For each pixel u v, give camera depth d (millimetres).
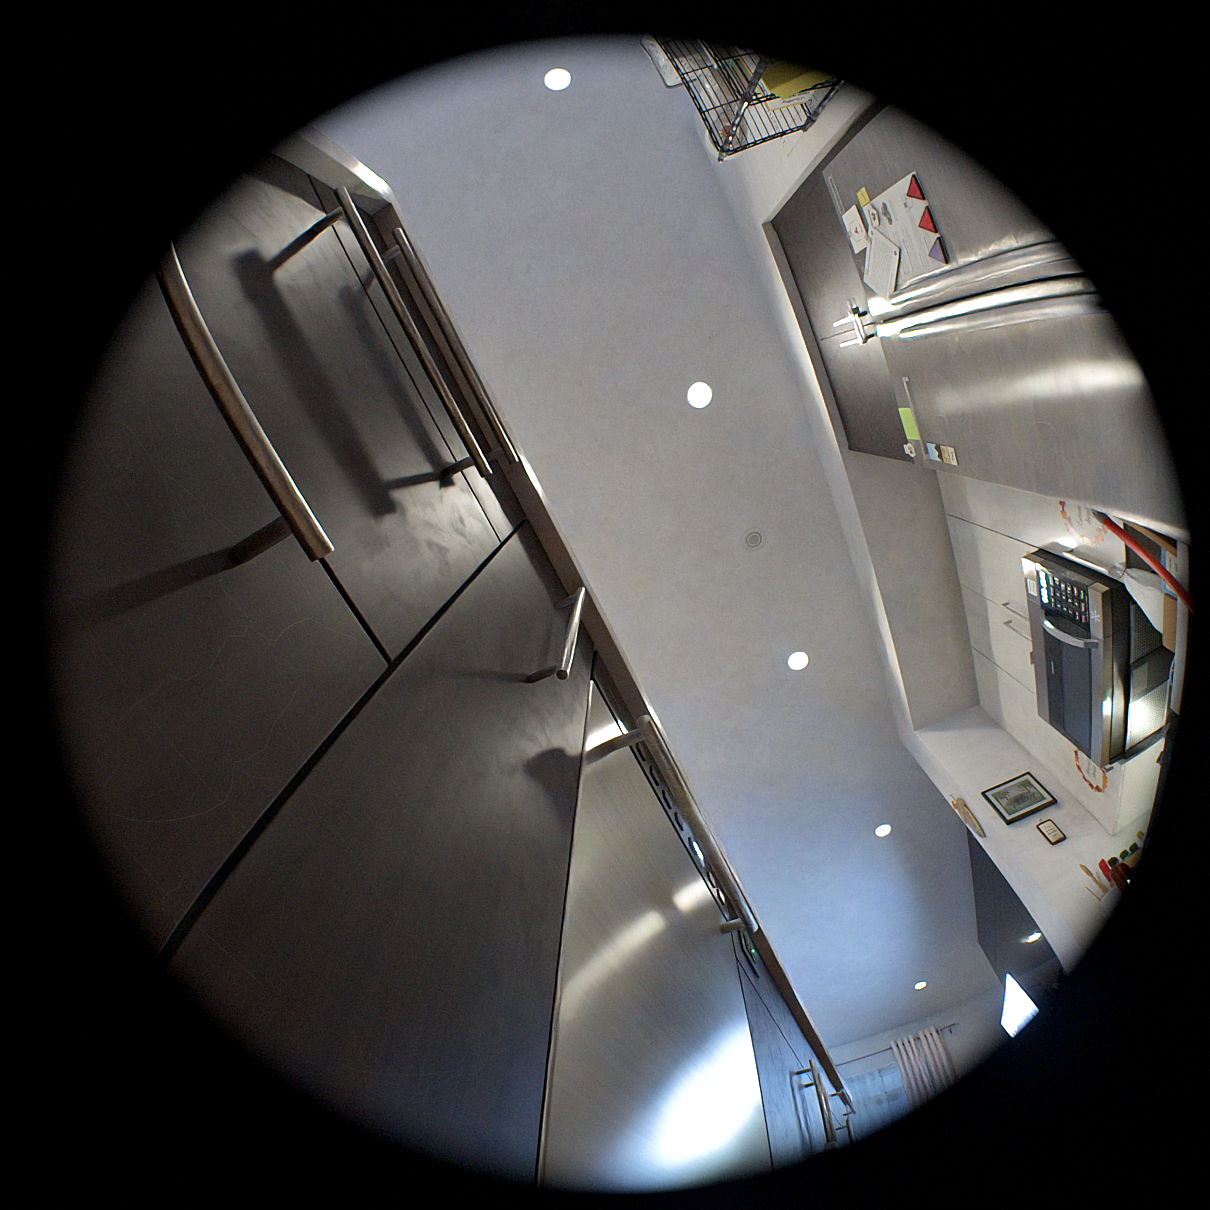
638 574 2711
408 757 279
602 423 2424
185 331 177
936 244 951
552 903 359
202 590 192
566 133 1944
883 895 3665
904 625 2497
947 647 2541
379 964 199
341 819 216
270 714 203
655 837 688
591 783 539
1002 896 3056
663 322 2250
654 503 2566
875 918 3773
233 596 207
